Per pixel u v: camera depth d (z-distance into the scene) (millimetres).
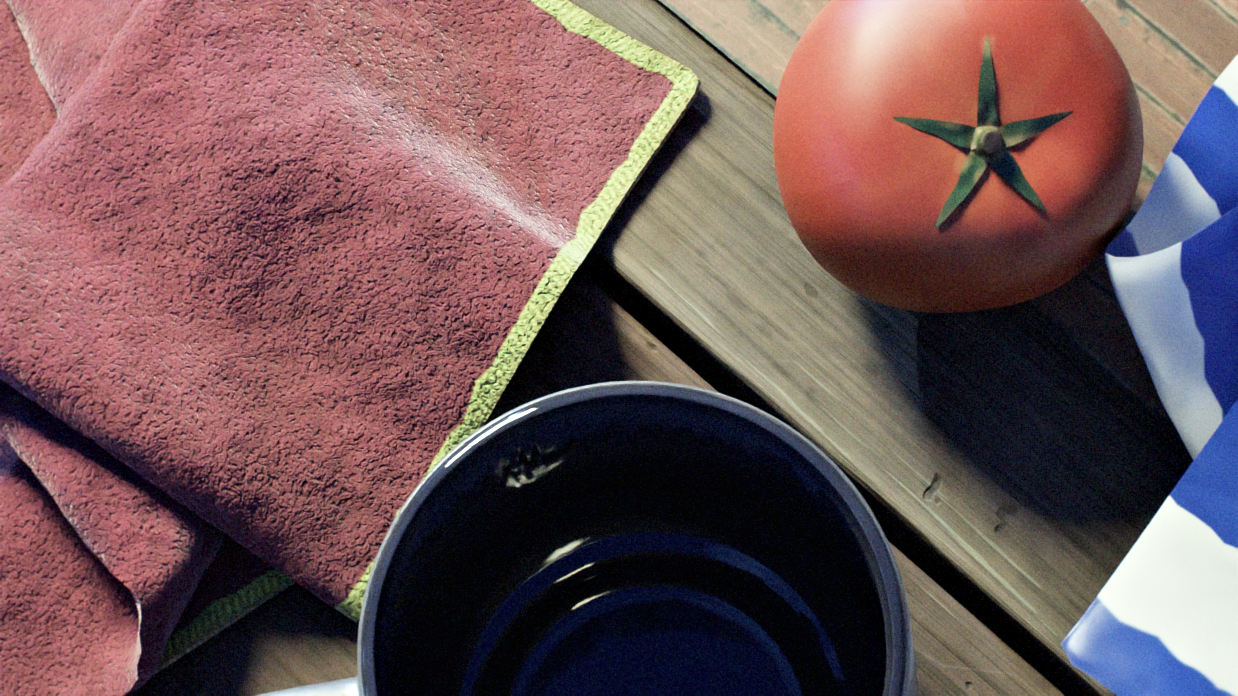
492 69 488
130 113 457
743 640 452
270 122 458
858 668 440
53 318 443
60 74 475
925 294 437
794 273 477
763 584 447
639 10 494
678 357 476
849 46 430
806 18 490
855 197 428
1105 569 458
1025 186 427
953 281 433
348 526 455
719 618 453
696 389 375
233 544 462
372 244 458
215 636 462
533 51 489
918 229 427
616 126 484
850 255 436
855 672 440
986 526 461
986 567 459
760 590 448
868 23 430
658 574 454
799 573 445
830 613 443
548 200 478
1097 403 467
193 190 456
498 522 427
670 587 455
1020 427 466
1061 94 428
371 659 364
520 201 474
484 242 457
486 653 446
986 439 466
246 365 455
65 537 455
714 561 449
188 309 455
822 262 447
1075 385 468
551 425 379
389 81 474
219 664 461
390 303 459
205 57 461
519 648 451
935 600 459
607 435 396
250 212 456
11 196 457
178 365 449
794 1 491
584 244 474
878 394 469
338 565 455
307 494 453
